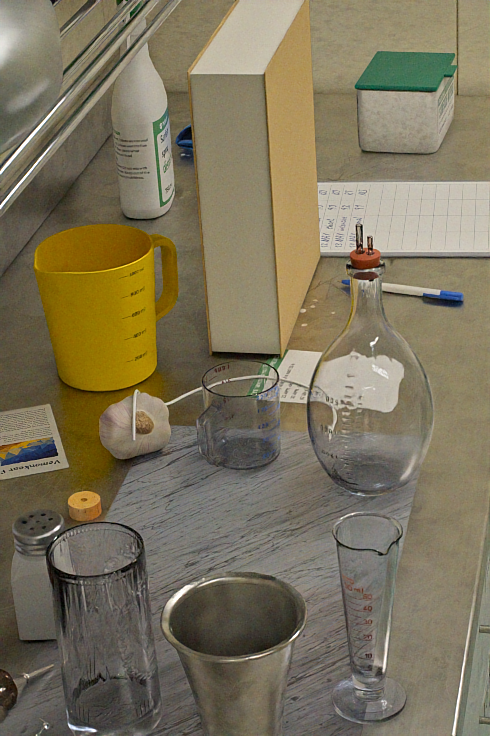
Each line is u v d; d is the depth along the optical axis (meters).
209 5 2.395
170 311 1.816
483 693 1.800
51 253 1.679
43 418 1.624
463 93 2.379
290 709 1.221
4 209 1.050
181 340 1.754
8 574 1.396
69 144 2.140
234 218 1.641
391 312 1.781
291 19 1.709
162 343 1.750
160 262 1.931
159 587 1.365
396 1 2.336
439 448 1.531
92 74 1.188
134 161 2.006
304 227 1.801
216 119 1.595
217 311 1.695
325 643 1.287
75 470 1.536
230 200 1.633
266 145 1.598
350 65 2.393
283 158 1.665
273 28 1.686
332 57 2.393
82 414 1.628
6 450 1.575
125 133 1.991
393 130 2.172
